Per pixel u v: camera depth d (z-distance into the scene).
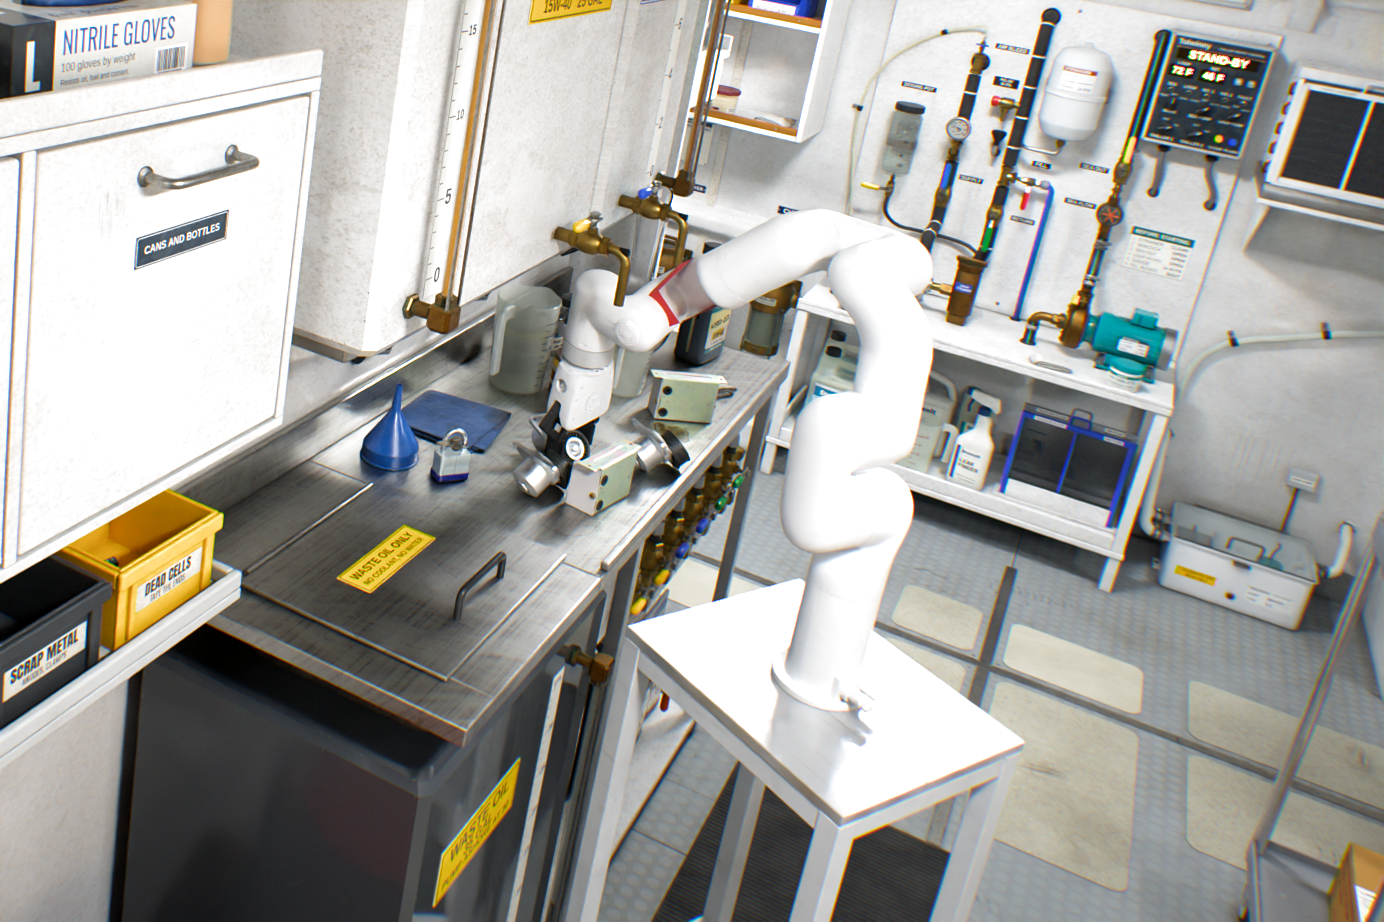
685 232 2.016
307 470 1.977
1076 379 3.624
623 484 2.012
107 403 1.188
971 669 3.254
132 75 1.192
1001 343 3.848
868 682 1.811
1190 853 2.731
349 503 1.890
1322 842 2.816
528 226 1.758
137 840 1.804
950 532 3.911
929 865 2.590
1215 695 3.287
